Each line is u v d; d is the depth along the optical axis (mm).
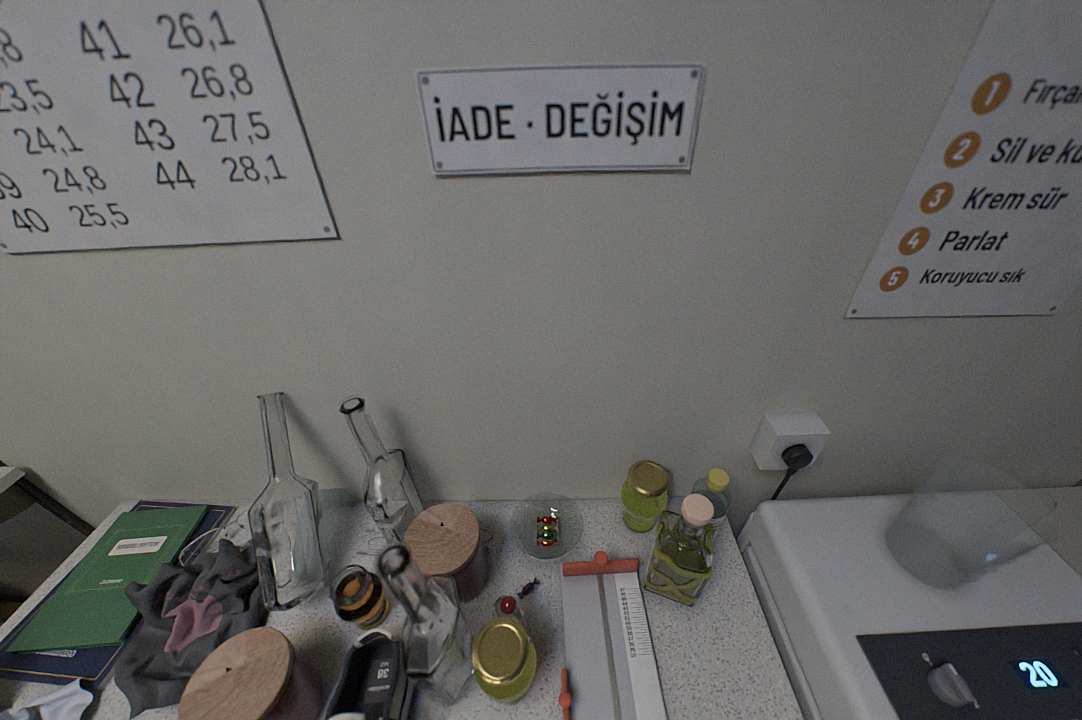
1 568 941
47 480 700
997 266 438
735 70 331
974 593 475
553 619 558
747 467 675
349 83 335
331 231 411
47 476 692
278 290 460
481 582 580
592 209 406
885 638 439
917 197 391
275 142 358
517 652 422
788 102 345
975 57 317
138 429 611
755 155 373
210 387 555
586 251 434
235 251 429
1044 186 382
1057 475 709
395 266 443
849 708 403
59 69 318
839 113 350
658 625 548
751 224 415
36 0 290
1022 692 391
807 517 573
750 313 483
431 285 458
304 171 374
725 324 493
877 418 603
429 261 440
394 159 374
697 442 632
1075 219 403
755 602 567
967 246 423
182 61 317
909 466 682
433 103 341
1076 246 422
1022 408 593
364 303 472
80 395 564
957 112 343
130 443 632
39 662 503
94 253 427
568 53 324
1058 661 411
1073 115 343
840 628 452
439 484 698
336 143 364
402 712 453
